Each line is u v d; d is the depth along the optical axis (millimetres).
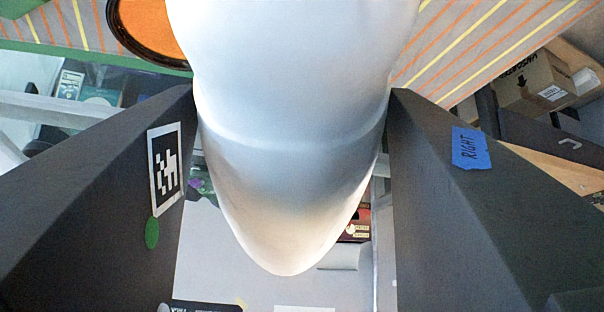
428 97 639
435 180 57
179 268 1023
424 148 63
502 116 915
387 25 50
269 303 1086
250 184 73
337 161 72
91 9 424
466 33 467
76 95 906
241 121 66
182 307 984
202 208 1112
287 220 77
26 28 443
